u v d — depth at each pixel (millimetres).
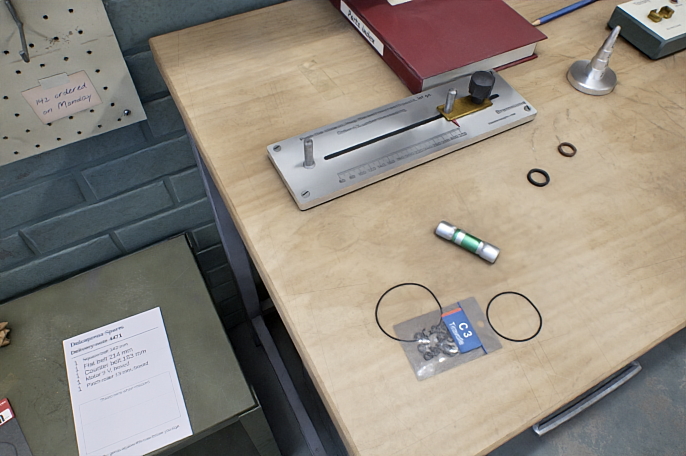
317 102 510
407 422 333
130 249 867
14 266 772
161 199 814
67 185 704
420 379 350
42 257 787
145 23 583
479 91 474
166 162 759
